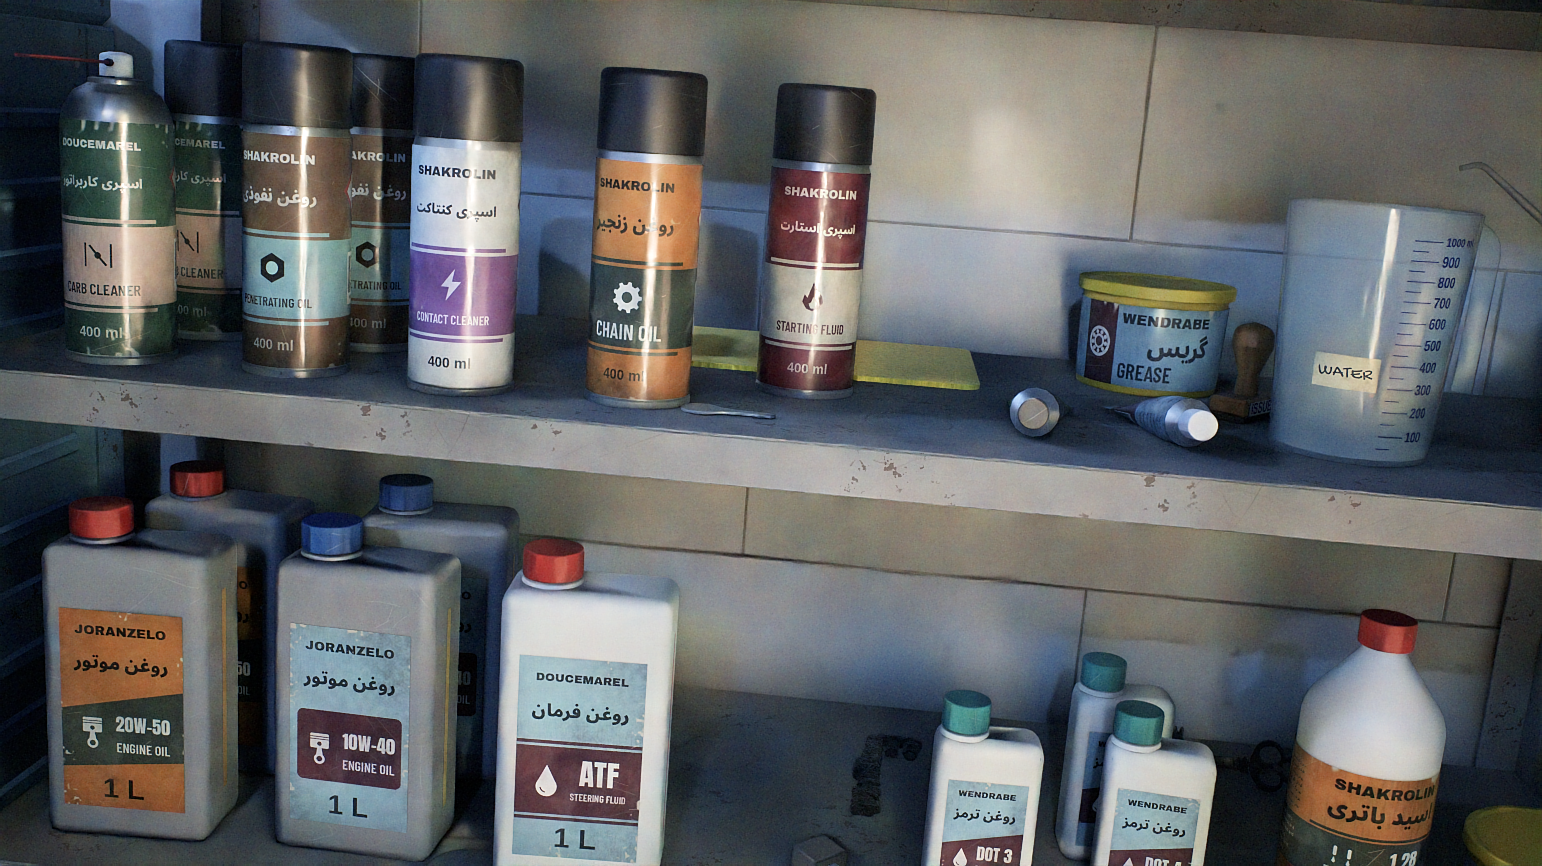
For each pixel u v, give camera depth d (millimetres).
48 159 1083
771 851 1011
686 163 859
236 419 852
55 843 953
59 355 912
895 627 1279
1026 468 817
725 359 1054
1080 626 1264
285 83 858
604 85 855
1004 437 876
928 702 1290
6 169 1033
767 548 1274
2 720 1089
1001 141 1186
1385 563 1229
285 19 1217
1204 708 1269
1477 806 1165
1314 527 809
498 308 878
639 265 861
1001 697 1283
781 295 943
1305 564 1235
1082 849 1021
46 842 953
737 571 1281
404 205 992
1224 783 1173
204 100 966
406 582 917
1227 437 926
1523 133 1149
